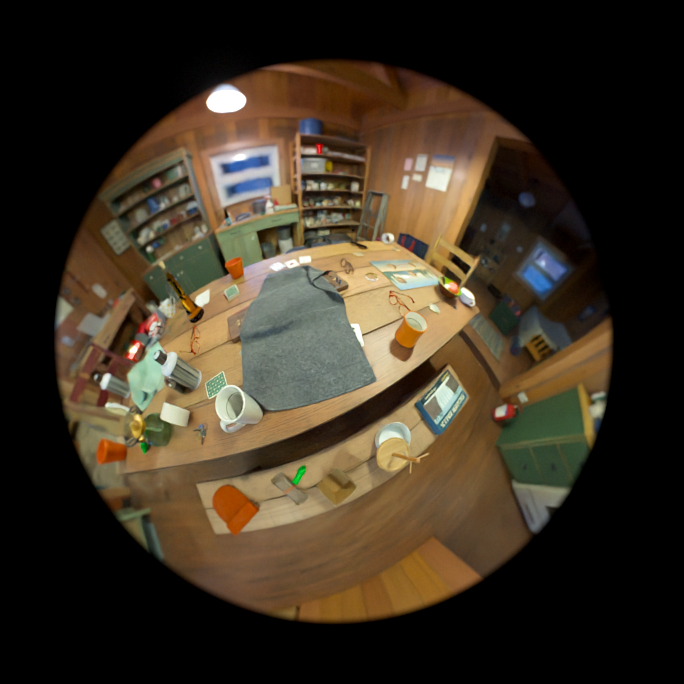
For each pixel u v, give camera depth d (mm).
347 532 482
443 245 863
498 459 617
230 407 278
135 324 1010
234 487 368
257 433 301
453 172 577
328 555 352
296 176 1276
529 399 633
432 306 584
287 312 493
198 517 346
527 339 1228
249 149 750
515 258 1625
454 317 566
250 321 461
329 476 460
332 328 486
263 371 388
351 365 417
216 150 532
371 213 1940
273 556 301
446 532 351
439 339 487
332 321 498
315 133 716
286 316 492
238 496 337
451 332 511
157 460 167
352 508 607
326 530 492
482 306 1976
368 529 491
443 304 611
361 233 2440
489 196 1366
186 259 1209
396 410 631
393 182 1230
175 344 422
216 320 500
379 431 551
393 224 1711
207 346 430
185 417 251
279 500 373
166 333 452
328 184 1518
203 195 928
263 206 1407
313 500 389
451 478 648
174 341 430
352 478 456
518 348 1220
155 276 1004
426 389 686
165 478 433
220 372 383
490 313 1748
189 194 776
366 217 2091
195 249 1207
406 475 734
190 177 559
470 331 1556
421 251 1291
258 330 438
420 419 599
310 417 339
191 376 326
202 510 399
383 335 484
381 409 1047
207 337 452
